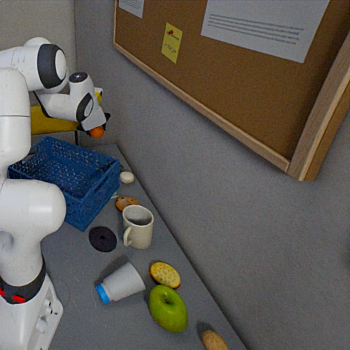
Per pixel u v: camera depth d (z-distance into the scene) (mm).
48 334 710
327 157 420
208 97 601
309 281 490
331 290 462
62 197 589
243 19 493
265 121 480
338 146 405
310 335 518
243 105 516
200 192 713
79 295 779
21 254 619
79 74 1030
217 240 688
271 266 553
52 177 1170
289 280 525
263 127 485
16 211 566
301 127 428
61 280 817
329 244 445
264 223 543
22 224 567
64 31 1984
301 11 408
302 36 409
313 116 404
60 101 1028
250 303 634
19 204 567
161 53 764
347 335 462
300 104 424
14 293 669
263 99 477
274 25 444
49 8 1910
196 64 624
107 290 743
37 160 1218
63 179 1150
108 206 1014
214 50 566
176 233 885
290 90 434
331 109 386
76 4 1826
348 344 465
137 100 1003
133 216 903
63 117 1038
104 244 876
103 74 1394
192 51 632
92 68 1608
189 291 764
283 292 544
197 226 759
